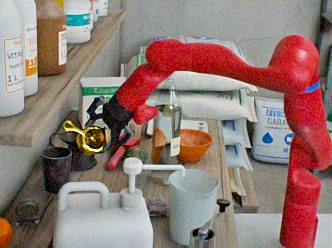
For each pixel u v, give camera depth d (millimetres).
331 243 1614
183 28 3698
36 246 1313
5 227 1256
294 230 1549
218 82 2786
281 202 3226
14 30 900
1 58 898
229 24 3677
